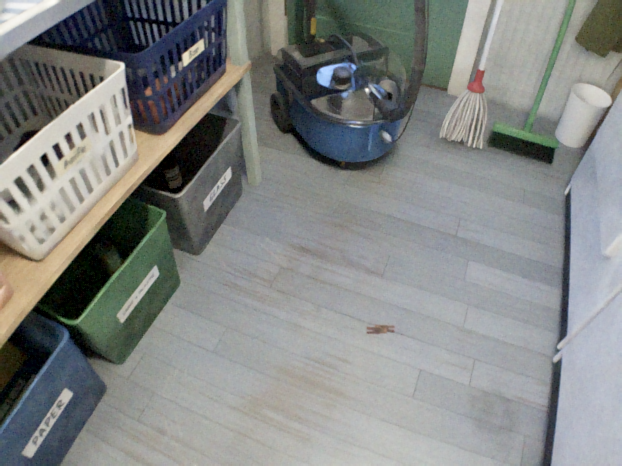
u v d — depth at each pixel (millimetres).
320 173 1630
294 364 1156
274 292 1300
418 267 1362
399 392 1107
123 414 1054
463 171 1650
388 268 1359
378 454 1007
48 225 818
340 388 1114
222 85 1138
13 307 700
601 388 795
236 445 1016
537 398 1088
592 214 1178
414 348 1187
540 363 1152
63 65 845
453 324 1234
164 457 990
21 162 630
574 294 1136
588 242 1148
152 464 978
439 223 1479
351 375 1137
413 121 1848
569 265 1281
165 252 1150
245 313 1253
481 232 1456
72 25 1094
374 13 1866
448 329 1224
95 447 995
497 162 1688
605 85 1669
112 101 860
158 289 1185
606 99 1645
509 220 1492
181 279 1324
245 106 1309
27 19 526
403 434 1037
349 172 1636
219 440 1023
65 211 772
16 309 698
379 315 1253
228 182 1398
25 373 1102
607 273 965
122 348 1104
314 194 1560
